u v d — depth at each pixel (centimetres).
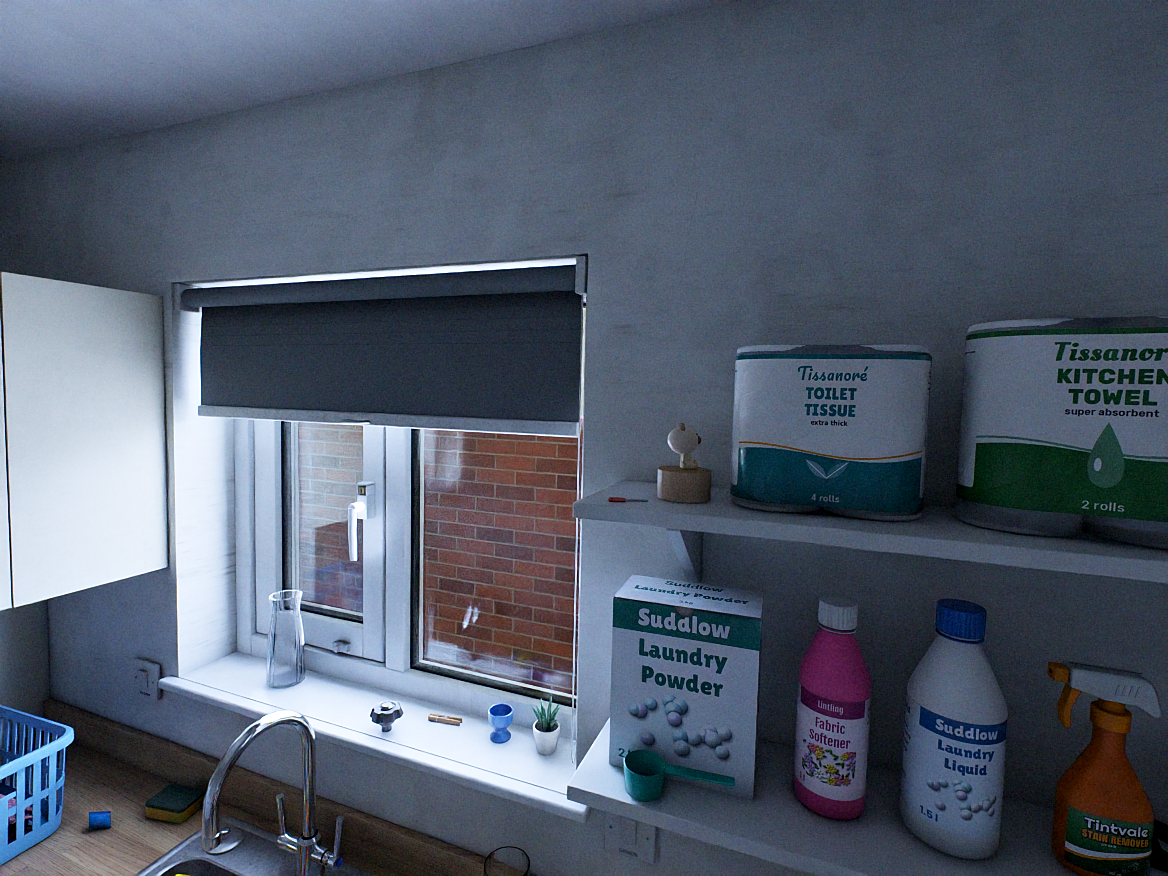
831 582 81.6
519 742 112.8
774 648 84.9
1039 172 70.6
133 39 95.3
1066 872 62.8
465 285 102.1
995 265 72.7
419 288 105.7
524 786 100.4
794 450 67.6
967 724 63.1
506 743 112.4
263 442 142.9
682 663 75.1
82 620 147.8
